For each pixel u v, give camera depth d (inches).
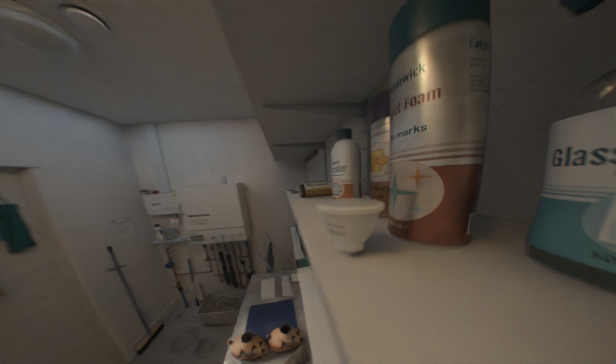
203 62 29.20
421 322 2.31
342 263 4.23
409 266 3.83
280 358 21.78
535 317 2.12
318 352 10.60
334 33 8.24
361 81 13.03
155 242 58.38
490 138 7.27
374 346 2.02
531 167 6.02
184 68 30.24
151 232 61.63
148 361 44.36
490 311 2.34
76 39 20.75
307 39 8.57
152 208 57.70
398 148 4.89
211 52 26.98
